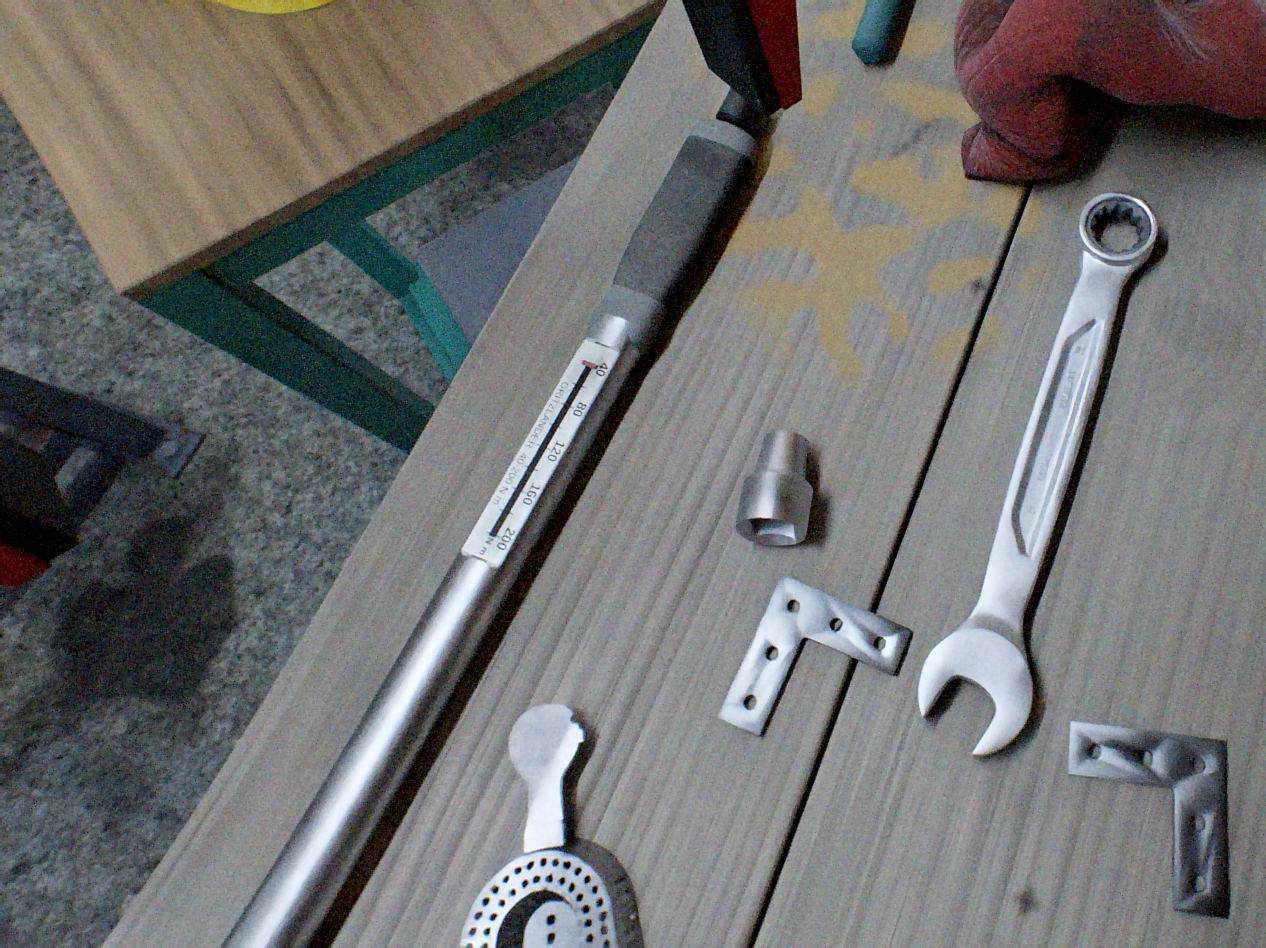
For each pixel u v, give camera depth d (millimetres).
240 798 446
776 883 443
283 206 674
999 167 531
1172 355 507
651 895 427
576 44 715
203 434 1434
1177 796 430
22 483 88
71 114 702
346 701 459
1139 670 453
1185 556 470
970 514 480
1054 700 449
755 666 454
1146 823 431
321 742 453
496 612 461
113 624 1351
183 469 1422
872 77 574
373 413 890
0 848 1267
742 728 445
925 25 586
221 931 430
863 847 431
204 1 735
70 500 1413
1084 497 482
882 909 422
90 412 1328
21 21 730
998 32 494
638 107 571
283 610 1349
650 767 444
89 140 694
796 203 545
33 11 733
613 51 742
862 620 460
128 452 1395
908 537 477
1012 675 439
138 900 435
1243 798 433
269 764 451
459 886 431
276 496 1405
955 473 488
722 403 504
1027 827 431
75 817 1273
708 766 444
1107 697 449
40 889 1249
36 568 87
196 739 1296
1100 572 469
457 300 1228
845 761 443
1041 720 446
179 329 1501
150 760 1290
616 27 724
